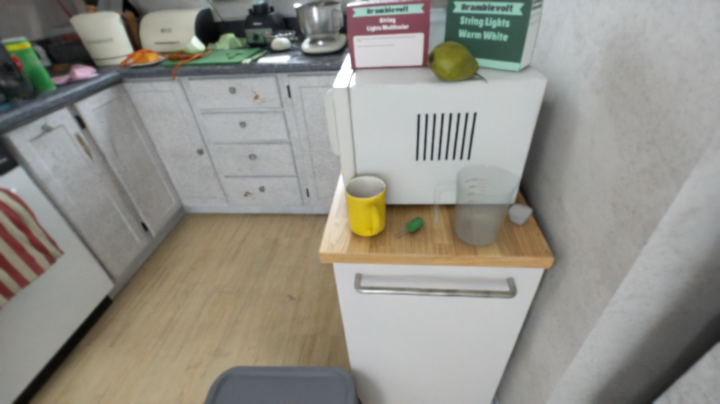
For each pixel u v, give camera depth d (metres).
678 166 0.346
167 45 1.705
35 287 1.130
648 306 0.456
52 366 1.267
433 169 0.640
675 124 0.350
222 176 1.797
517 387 0.810
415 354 0.825
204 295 1.543
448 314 0.713
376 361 0.863
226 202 1.887
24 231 1.034
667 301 0.446
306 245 1.778
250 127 1.579
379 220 0.576
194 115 1.585
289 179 1.744
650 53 0.385
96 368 1.284
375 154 0.629
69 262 1.246
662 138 0.367
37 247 1.068
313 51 1.449
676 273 0.414
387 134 0.602
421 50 0.604
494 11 0.536
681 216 0.363
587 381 0.590
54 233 1.191
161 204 1.751
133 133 1.565
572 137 0.558
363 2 0.594
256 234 1.877
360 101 0.569
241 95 1.486
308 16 1.375
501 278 0.630
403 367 0.870
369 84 0.554
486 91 0.543
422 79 0.558
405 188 0.672
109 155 1.430
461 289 0.612
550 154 0.639
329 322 1.387
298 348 1.301
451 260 0.595
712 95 0.309
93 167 1.355
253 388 0.873
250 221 1.977
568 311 0.569
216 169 1.772
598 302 0.483
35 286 1.130
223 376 0.892
